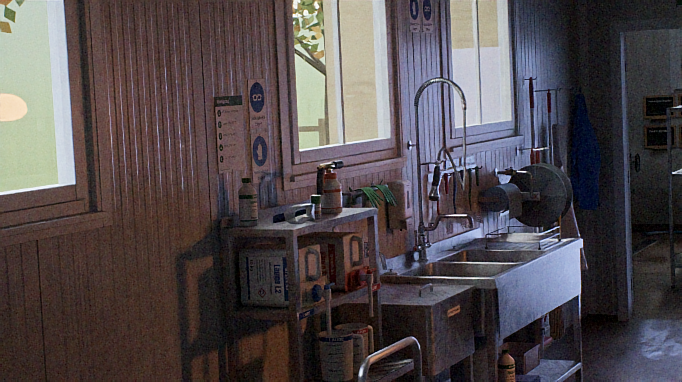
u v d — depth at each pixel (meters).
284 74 5.745
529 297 6.782
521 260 7.274
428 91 7.231
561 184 8.113
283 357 5.740
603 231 9.948
